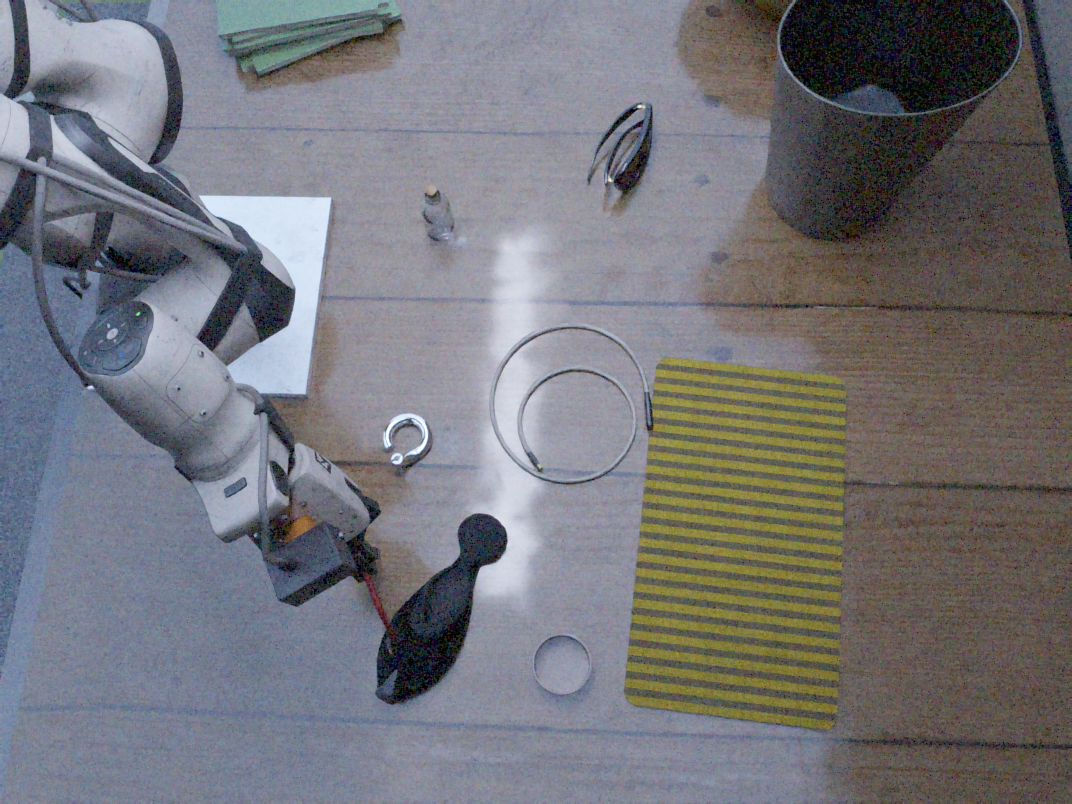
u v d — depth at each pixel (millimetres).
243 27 1268
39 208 619
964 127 1263
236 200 1233
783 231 1215
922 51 1083
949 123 962
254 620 1062
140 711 1030
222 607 1067
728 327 1171
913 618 1046
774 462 1107
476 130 1278
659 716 1018
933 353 1153
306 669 1042
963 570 1063
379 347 1172
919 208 1222
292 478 802
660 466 1109
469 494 1106
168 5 1365
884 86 1151
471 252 1214
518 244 1217
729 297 1185
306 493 817
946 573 1062
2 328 2188
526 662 1040
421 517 1098
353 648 1049
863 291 1184
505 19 1341
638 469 1112
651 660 1034
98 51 808
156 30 882
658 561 1071
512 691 1030
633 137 1268
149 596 1073
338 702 1030
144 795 1001
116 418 1148
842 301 1180
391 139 1276
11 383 2140
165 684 1040
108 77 819
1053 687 1017
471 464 1118
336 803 995
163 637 1057
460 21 1341
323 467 828
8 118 609
